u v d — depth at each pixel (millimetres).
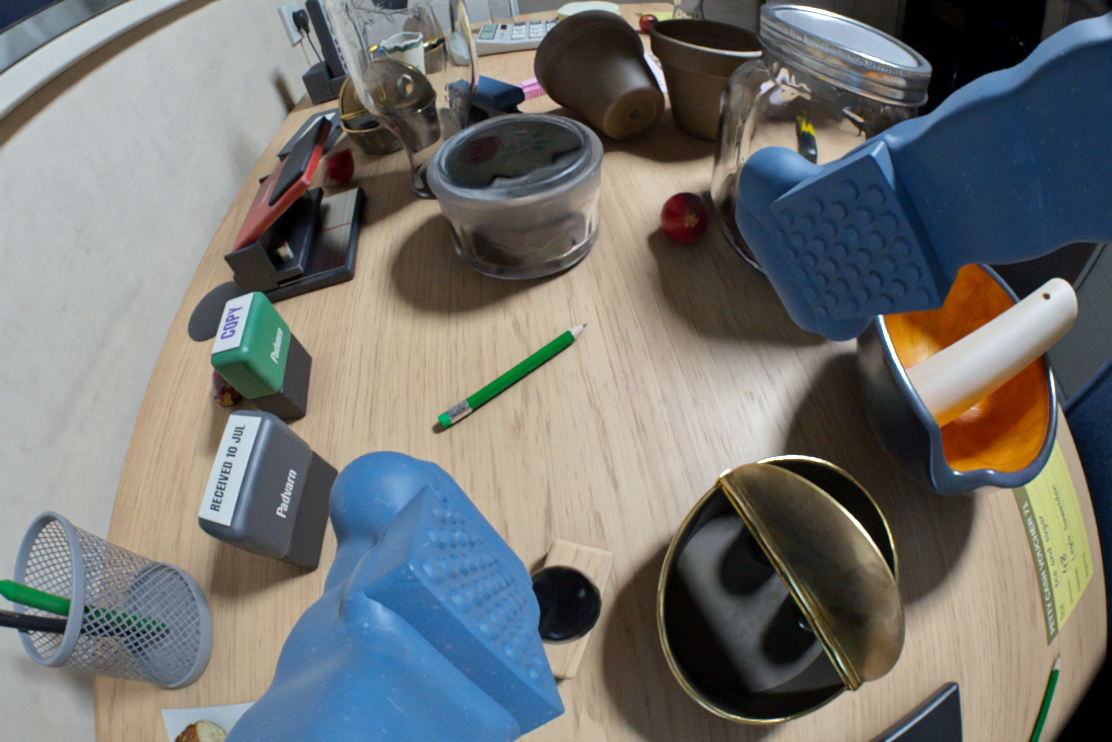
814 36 141
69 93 222
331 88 598
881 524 121
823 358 208
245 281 311
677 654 139
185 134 400
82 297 256
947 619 94
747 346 226
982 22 1121
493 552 61
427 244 333
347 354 281
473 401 234
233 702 148
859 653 82
